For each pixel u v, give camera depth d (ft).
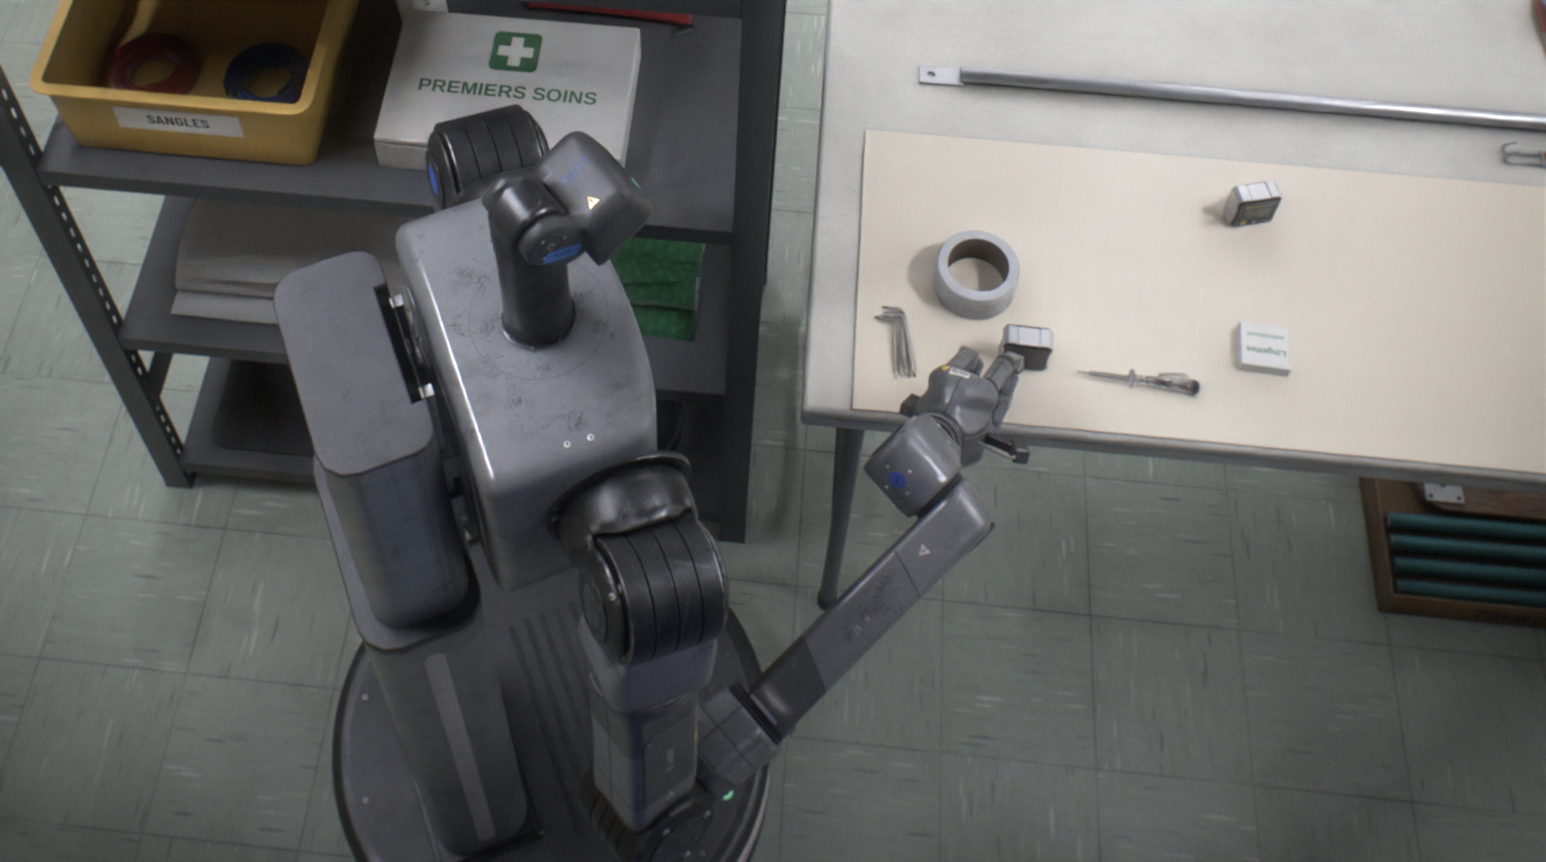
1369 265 7.700
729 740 5.838
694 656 5.106
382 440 4.937
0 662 9.040
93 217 10.677
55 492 9.603
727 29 7.746
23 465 9.698
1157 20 8.543
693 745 5.512
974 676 9.020
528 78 7.324
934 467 6.135
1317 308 7.569
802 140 11.047
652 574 4.966
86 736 8.817
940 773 8.728
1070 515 9.550
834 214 7.859
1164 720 8.890
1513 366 7.405
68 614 9.193
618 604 4.930
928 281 7.641
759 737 5.848
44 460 9.716
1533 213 7.868
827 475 9.684
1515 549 9.336
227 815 8.593
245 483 9.640
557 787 7.860
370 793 7.840
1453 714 8.915
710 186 7.244
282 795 8.650
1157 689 8.984
